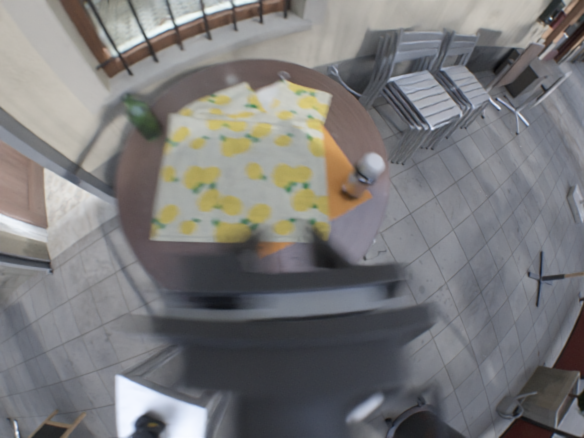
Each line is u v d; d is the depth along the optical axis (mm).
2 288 1021
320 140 586
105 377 1167
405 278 74
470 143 1848
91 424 1006
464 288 1505
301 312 72
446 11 1012
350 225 541
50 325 1195
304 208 542
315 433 51
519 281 1543
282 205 541
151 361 694
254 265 95
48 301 1245
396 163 1608
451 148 1804
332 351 64
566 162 2071
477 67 2063
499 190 1751
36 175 1375
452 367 1346
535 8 949
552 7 812
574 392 718
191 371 61
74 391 1073
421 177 1700
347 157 583
